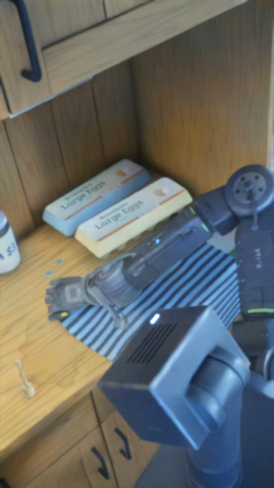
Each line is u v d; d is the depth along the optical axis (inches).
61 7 29.24
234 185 39.08
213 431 22.65
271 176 38.18
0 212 53.17
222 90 49.99
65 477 51.53
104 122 59.64
